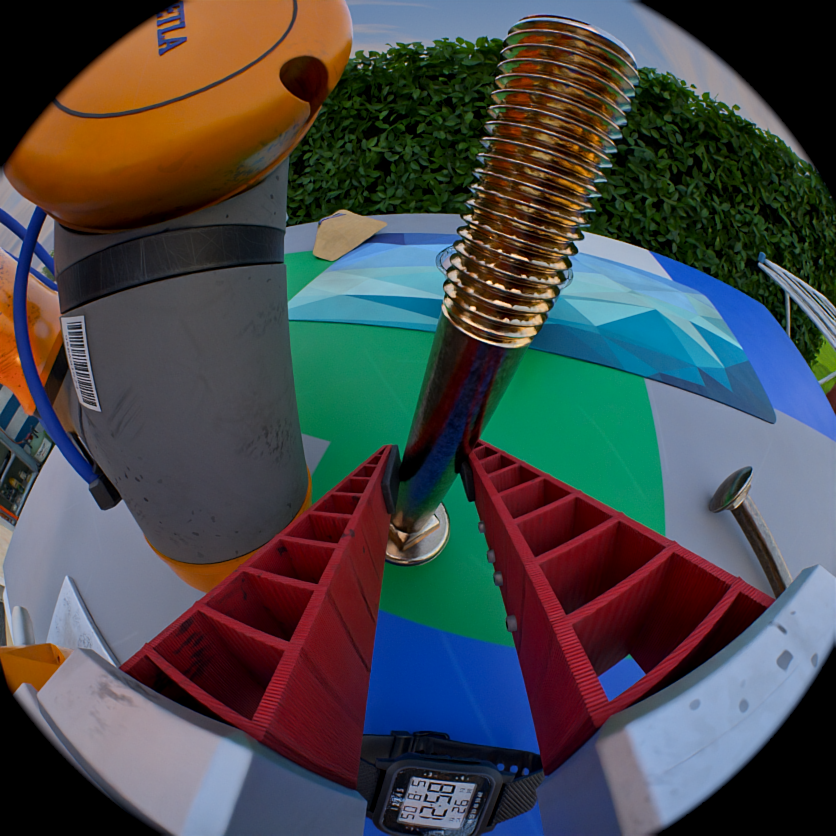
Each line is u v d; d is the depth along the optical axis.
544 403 0.195
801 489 0.097
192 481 0.050
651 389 0.192
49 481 0.202
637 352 0.217
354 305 0.299
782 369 0.184
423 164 0.789
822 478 0.087
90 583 0.127
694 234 0.601
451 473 0.079
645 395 0.189
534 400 0.198
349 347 0.256
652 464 0.154
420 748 0.078
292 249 0.489
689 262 0.677
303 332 0.282
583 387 0.200
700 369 0.197
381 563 0.058
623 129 0.462
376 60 0.470
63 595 0.106
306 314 0.301
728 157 0.291
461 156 0.749
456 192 0.920
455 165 0.769
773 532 0.093
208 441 0.050
